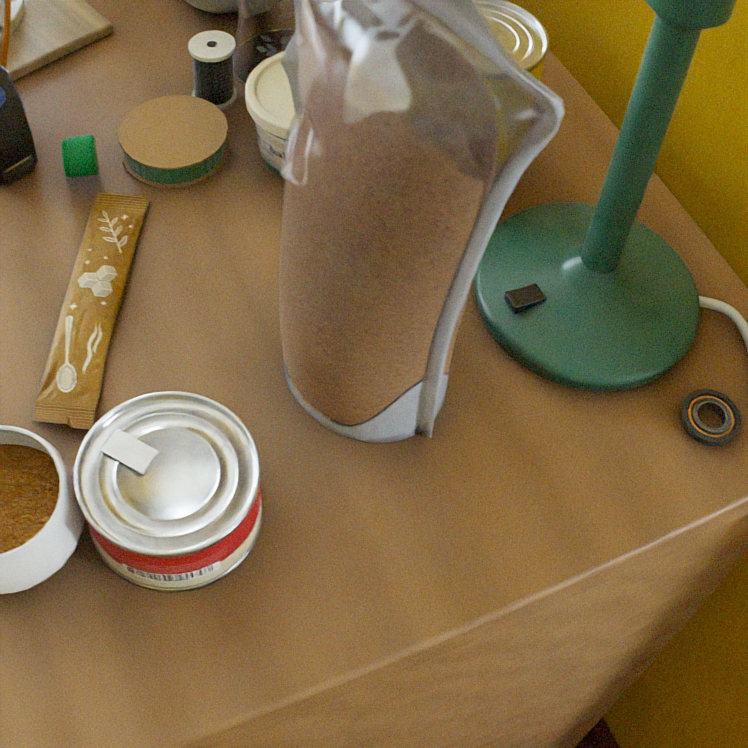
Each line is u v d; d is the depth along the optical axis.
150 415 0.490
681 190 0.722
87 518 0.454
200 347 0.561
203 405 0.495
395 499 0.517
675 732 0.988
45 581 0.479
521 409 0.552
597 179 0.656
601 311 0.563
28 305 0.570
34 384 0.541
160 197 0.622
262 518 0.507
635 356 0.557
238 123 0.663
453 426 0.543
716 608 0.851
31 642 0.461
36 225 0.604
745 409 0.562
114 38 0.709
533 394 0.558
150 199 0.621
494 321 0.569
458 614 0.485
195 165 0.620
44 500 0.472
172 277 0.587
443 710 0.648
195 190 0.627
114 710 0.447
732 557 0.672
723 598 0.836
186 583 0.476
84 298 0.565
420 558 0.500
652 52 0.445
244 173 0.637
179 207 0.618
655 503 0.525
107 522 0.457
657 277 0.584
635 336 0.561
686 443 0.547
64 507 0.459
